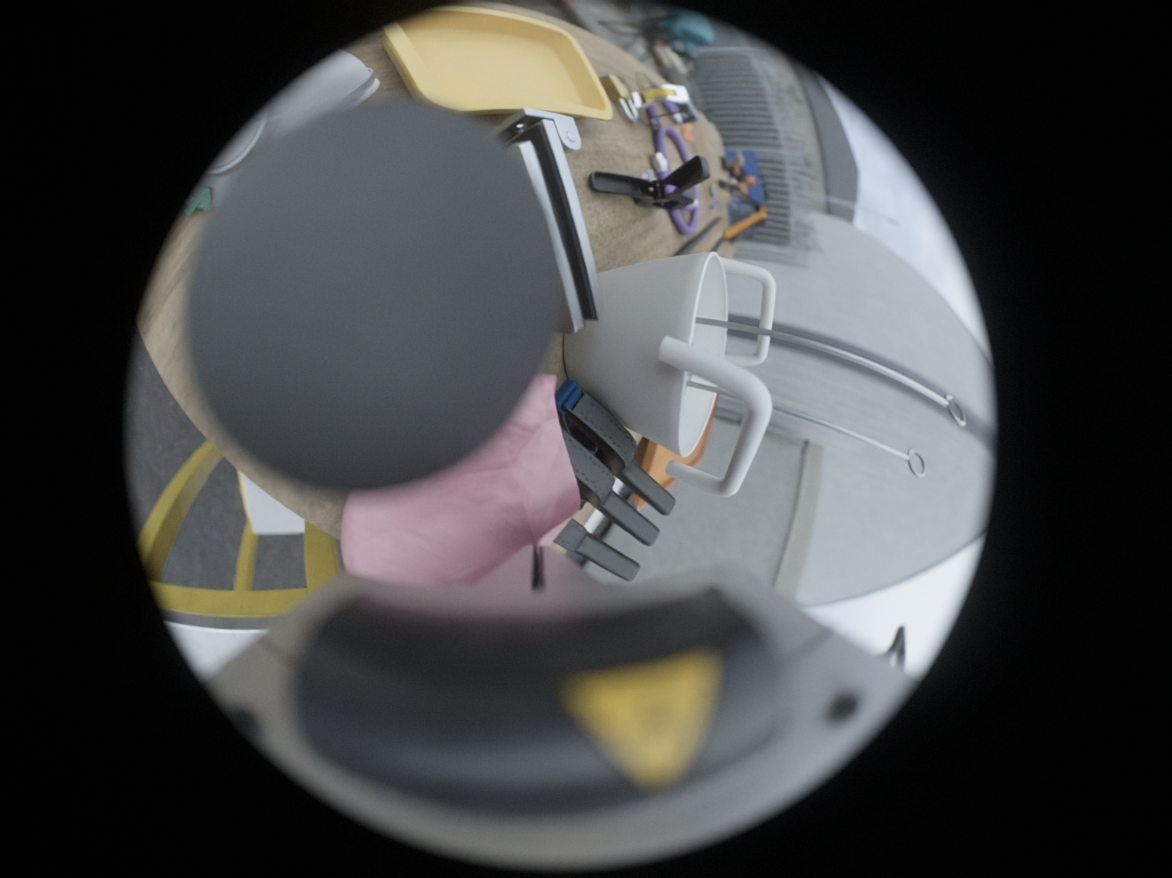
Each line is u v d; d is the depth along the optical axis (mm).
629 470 224
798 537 1755
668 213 287
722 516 2352
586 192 167
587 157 150
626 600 50
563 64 65
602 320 170
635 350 153
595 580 81
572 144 78
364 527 100
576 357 197
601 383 189
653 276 145
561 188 89
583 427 190
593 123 133
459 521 141
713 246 529
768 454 2519
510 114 87
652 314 140
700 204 394
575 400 186
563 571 89
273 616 80
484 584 77
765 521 2092
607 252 214
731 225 707
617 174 160
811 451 2194
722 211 587
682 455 188
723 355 248
